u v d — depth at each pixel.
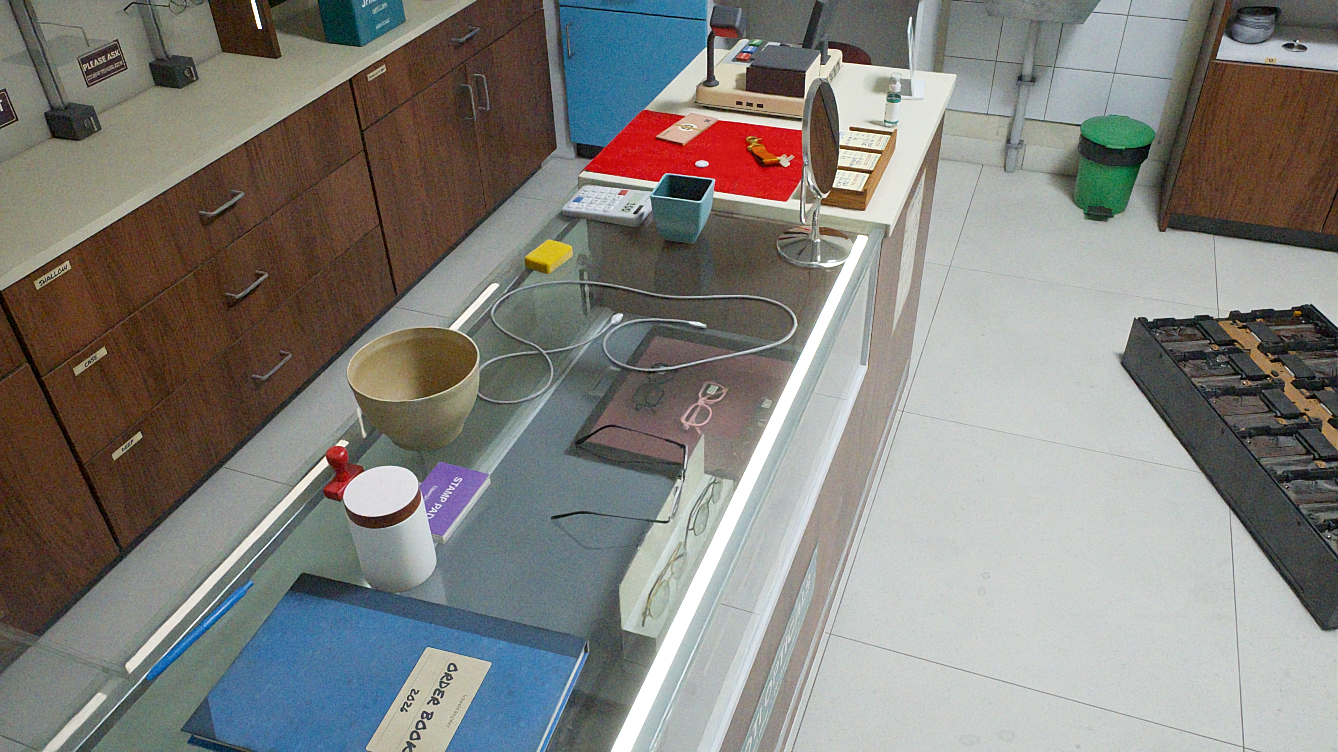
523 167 3.794
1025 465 2.644
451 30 3.187
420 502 1.111
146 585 2.392
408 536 1.102
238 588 1.136
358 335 3.163
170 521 2.557
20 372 2.027
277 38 2.956
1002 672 2.145
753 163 1.966
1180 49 3.547
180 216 2.328
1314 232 3.429
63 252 2.053
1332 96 3.133
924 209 2.335
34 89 2.375
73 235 2.067
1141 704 2.076
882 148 1.938
